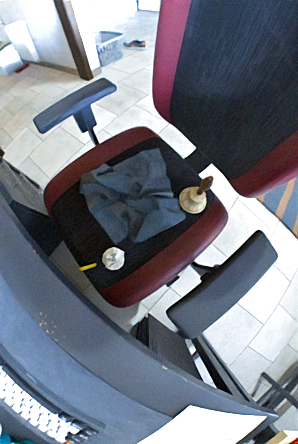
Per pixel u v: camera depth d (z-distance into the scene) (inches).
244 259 10.97
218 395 6.40
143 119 44.76
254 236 11.41
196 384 6.77
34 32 34.62
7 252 8.66
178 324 10.27
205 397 6.42
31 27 31.87
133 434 5.64
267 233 36.87
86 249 18.77
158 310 34.30
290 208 37.59
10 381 5.65
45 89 51.20
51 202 20.21
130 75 50.15
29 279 8.31
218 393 6.61
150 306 34.55
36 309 7.93
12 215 9.64
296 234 35.88
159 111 18.71
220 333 32.39
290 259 35.10
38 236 26.66
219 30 6.92
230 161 15.61
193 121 16.14
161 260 17.85
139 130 21.22
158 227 18.05
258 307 33.13
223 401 6.22
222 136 14.34
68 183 20.33
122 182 18.04
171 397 6.57
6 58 49.34
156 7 67.74
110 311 34.52
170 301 34.64
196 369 15.27
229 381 12.29
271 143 10.51
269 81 7.39
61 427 4.87
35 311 7.90
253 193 14.25
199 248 17.70
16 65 57.86
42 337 7.46
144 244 18.69
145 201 18.16
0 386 5.36
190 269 35.96
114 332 7.65
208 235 17.88
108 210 19.02
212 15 6.14
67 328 7.70
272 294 33.55
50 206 20.28
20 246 8.72
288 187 38.97
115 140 20.73
